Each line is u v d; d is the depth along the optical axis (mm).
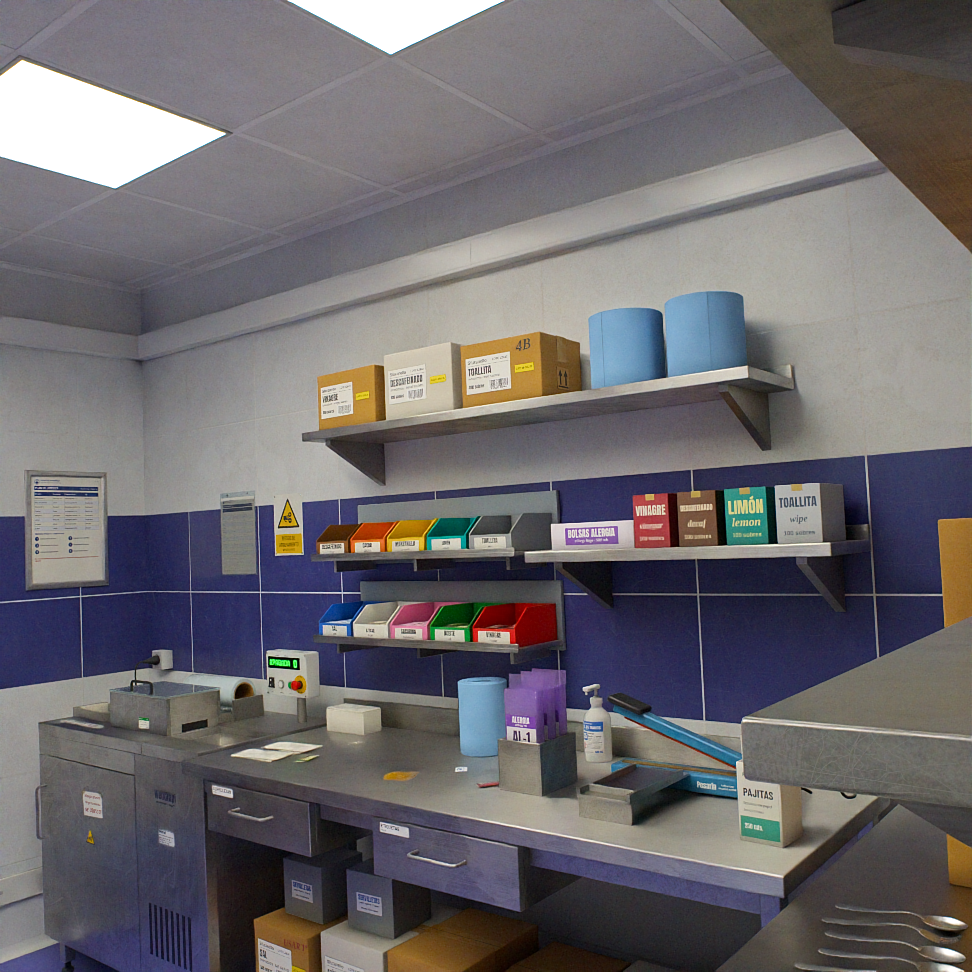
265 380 3589
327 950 2554
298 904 2736
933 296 2132
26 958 3470
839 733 382
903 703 420
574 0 2025
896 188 2185
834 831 1831
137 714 3158
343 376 2955
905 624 2156
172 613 3936
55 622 3731
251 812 2495
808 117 2317
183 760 2694
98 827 3124
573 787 2245
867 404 2218
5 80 2239
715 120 2471
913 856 1670
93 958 3176
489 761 2543
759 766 402
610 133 2668
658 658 2544
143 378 4106
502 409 2527
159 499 4011
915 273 2156
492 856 1997
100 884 3112
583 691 2688
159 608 3995
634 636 2590
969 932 1347
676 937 2492
